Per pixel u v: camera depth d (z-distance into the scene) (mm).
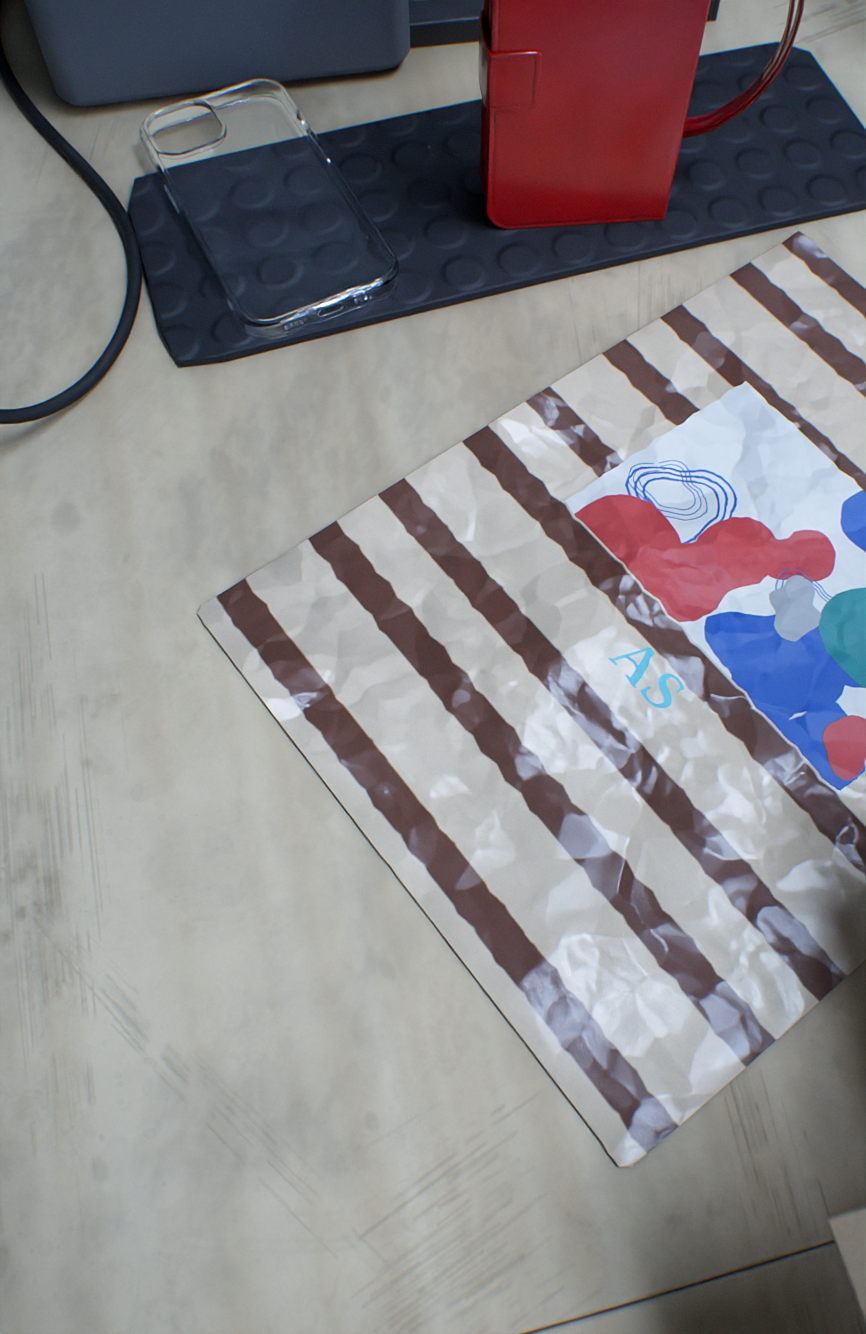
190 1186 345
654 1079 359
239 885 385
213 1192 344
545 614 428
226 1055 361
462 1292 334
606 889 385
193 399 469
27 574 433
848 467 459
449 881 385
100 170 524
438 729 408
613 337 486
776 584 436
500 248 500
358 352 480
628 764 404
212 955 375
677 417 468
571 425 465
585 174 480
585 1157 351
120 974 371
